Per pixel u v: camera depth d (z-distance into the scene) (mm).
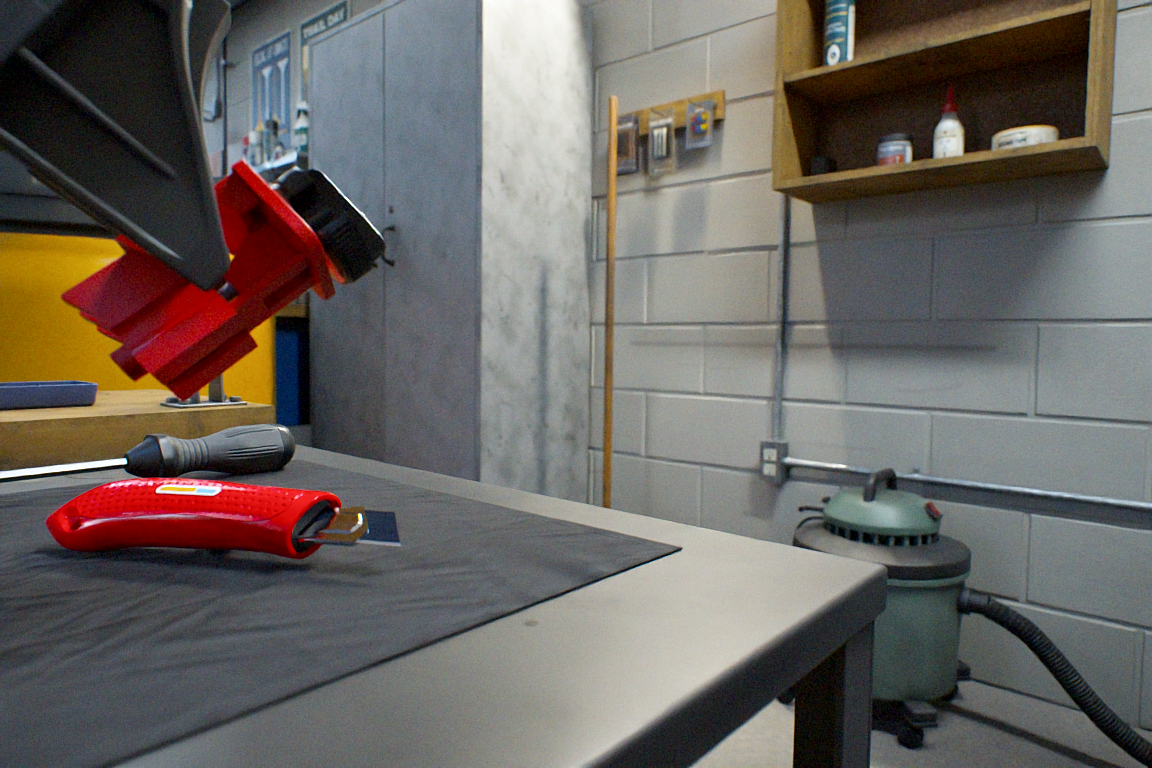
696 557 335
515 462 2107
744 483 2008
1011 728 1444
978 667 1636
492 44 1970
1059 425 1521
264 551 310
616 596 283
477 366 2001
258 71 3776
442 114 2065
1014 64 1542
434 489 481
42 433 541
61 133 218
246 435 510
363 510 315
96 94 222
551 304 2192
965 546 1481
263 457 517
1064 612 1529
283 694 199
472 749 176
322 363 2537
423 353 2158
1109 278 1457
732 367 2021
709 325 2069
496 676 214
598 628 251
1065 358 1510
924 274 1686
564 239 2223
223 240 240
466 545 346
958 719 1476
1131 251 1433
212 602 267
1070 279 1500
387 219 2256
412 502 437
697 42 2062
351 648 229
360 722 187
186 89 226
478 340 1994
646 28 2175
